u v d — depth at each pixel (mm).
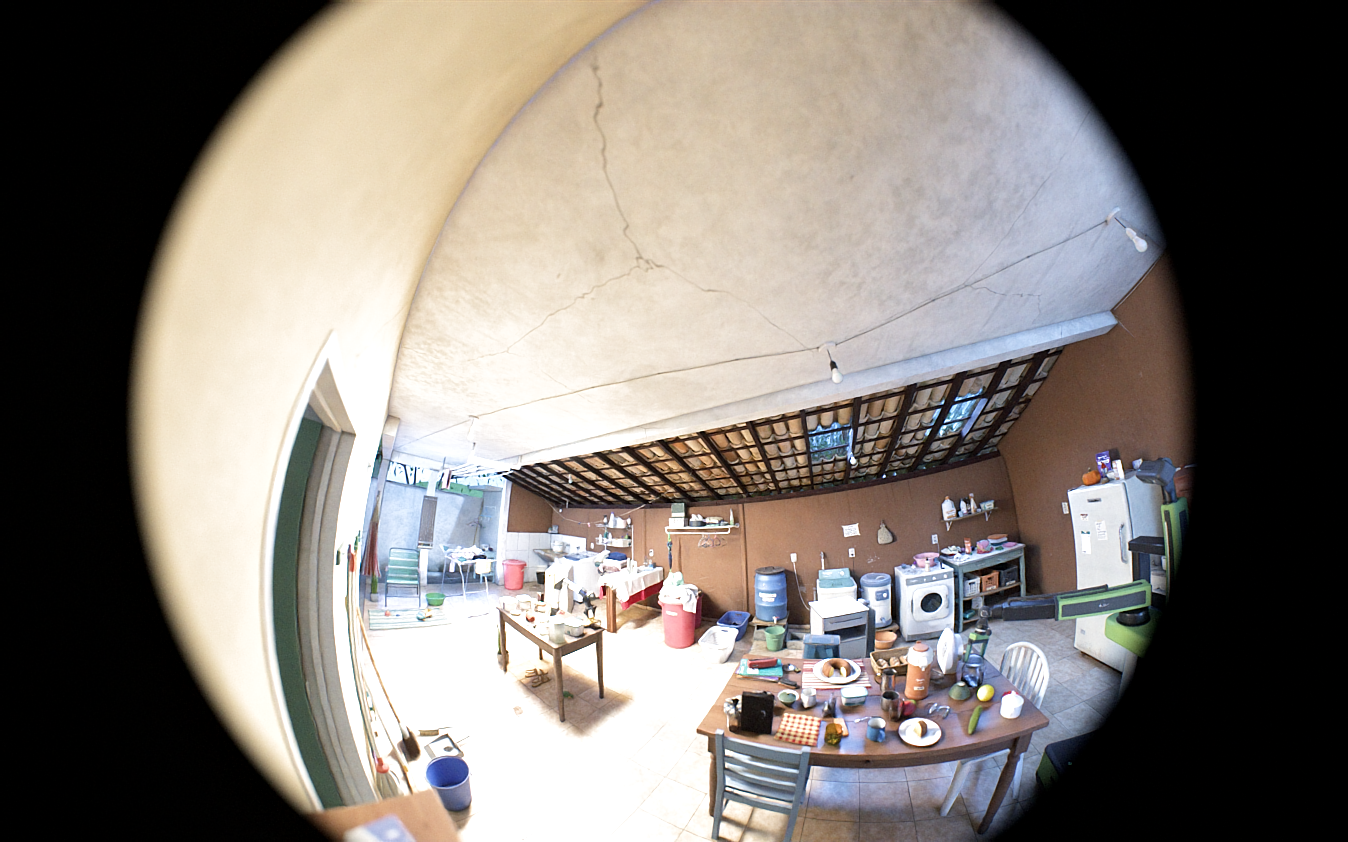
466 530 5303
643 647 2623
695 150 436
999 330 784
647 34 179
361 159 72
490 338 1083
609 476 4253
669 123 373
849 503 2946
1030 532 1154
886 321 953
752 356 1313
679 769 797
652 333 1143
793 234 643
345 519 621
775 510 3508
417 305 792
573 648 1574
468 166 336
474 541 5340
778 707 776
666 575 4088
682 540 4162
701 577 3755
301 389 156
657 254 750
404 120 81
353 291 214
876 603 2017
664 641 2795
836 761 393
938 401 1712
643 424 2296
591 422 2223
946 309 785
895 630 1752
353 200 100
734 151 431
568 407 1906
